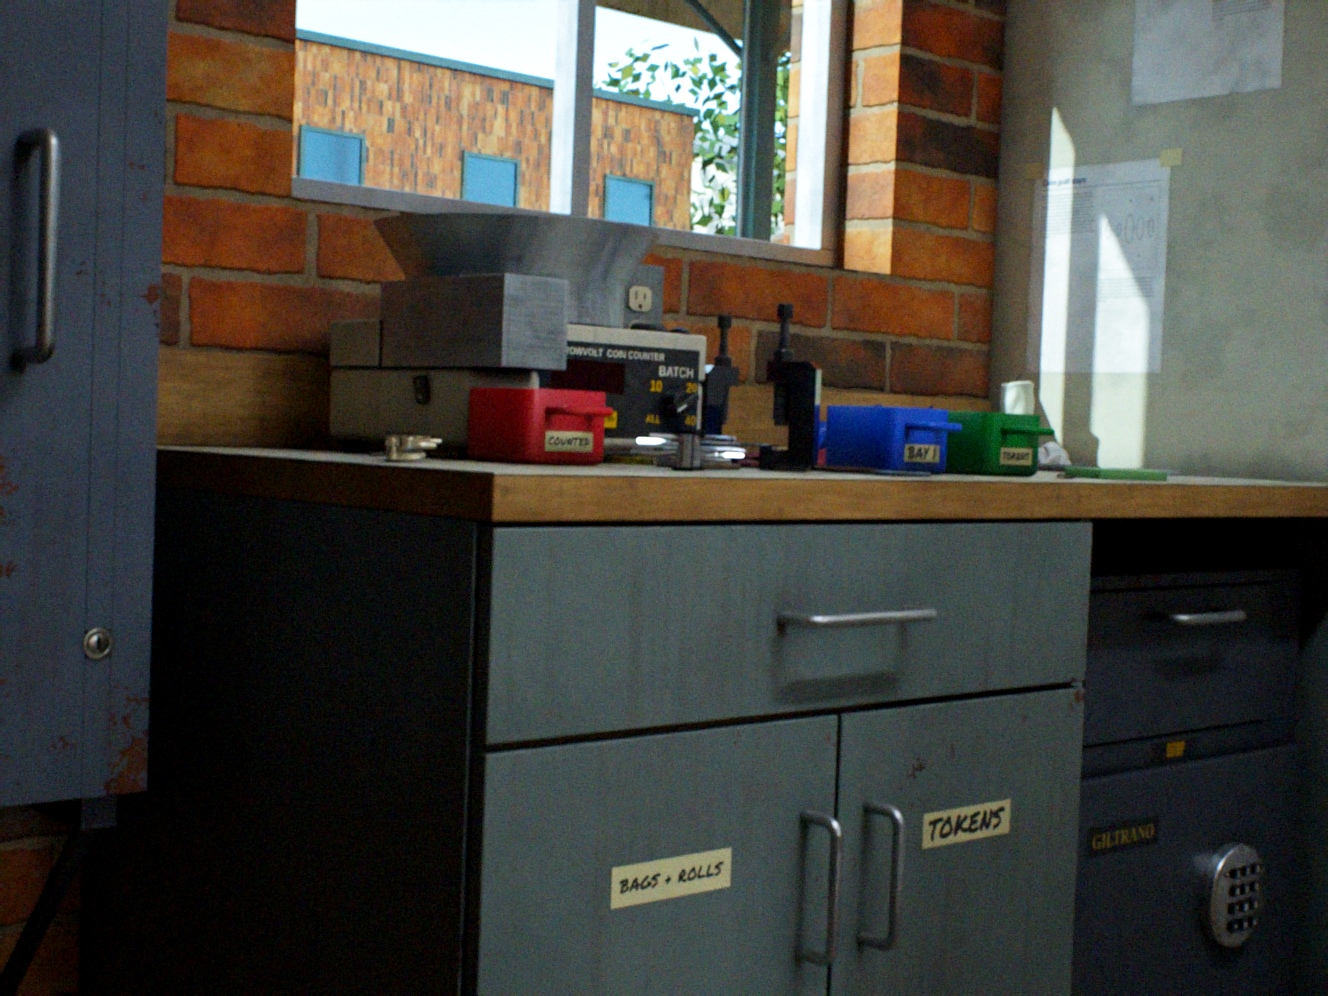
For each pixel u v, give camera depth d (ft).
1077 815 5.575
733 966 4.609
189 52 5.666
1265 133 7.375
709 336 7.212
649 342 5.498
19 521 4.483
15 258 4.441
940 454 5.629
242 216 5.818
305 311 5.990
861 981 4.942
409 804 4.255
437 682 4.173
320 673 4.549
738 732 4.576
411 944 4.247
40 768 4.552
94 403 4.596
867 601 4.876
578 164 7.142
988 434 5.747
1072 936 5.592
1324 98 7.186
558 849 4.204
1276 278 7.337
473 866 4.083
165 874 5.162
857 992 4.933
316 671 4.563
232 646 4.881
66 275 4.529
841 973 4.886
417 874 4.230
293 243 5.947
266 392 5.829
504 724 4.080
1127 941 6.247
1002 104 8.357
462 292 5.085
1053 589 5.431
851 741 4.863
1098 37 7.971
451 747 4.131
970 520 5.912
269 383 5.834
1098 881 6.111
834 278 7.677
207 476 4.987
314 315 6.013
